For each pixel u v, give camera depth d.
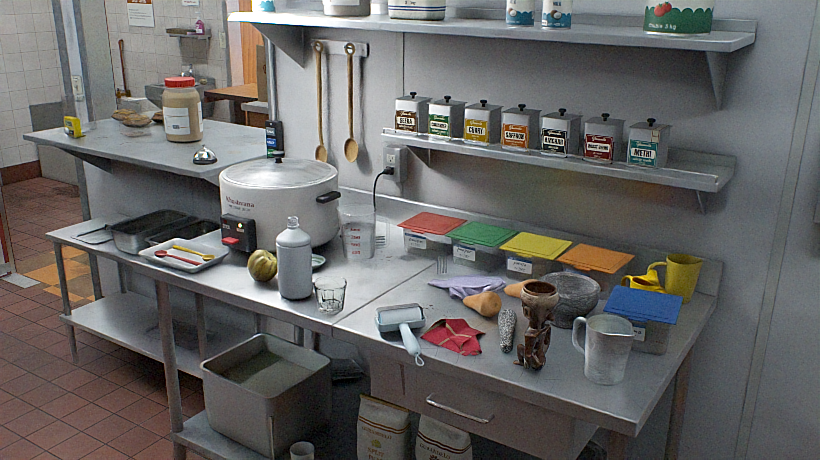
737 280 2.082
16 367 3.457
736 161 1.996
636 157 1.966
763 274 2.039
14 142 6.281
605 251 2.149
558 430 1.642
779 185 1.955
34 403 3.176
